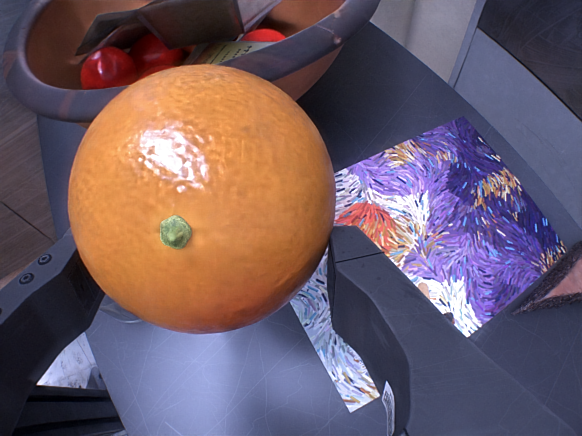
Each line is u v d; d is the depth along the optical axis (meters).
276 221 0.083
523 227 0.336
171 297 0.083
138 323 0.308
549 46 0.415
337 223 0.347
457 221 0.343
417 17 1.148
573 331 0.281
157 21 0.273
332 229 0.109
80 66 0.364
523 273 0.313
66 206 0.368
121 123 0.078
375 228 0.343
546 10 0.391
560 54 0.405
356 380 0.280
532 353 0.277
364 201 0.356
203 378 0.285
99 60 0.296
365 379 0.280
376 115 0.408
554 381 0.262
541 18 0.403
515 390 0.058
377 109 0.413
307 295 0.316
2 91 0.632
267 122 0.084
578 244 0.307
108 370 0.287
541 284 0.299
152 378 0.285
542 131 0.512
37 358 0.087
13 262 1.070
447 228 0.340
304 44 0.227
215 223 0.078
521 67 0.488
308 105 0.418
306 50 0.226
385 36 0.482
